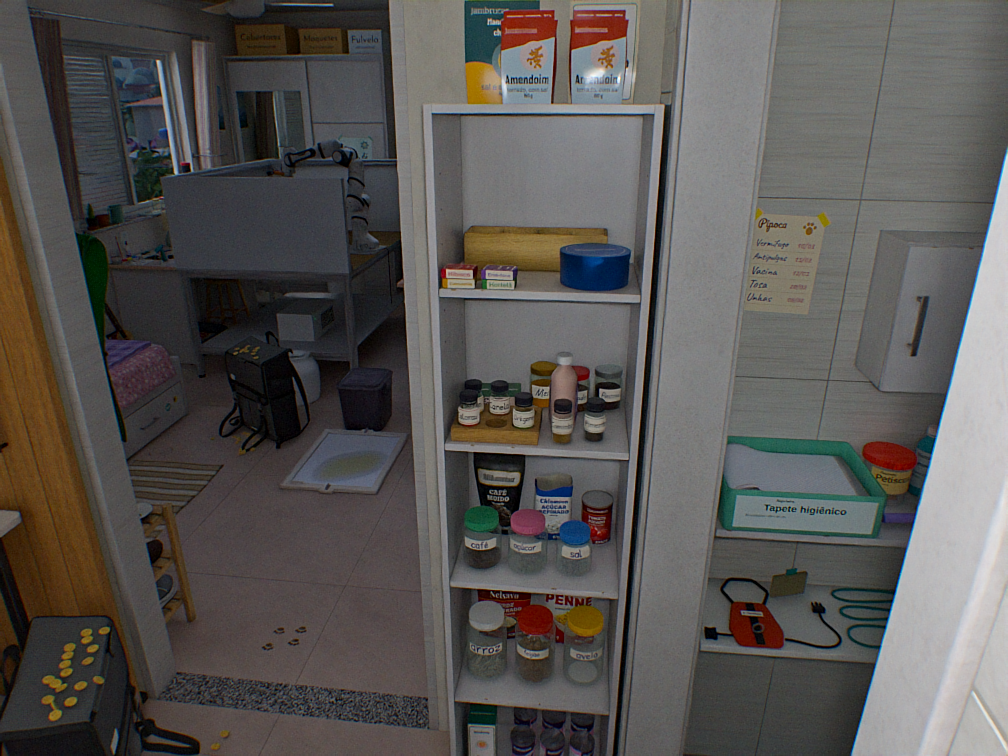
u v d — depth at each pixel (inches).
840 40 51.16
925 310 50.75
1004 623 8.26
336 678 89.87
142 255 196.60
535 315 61.09
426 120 45.75
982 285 8.46
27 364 66.88
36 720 59.56
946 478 9.12
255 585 107.30
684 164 42.13
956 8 49.48
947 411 9.17
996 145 52.48
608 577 60.18
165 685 88.09
